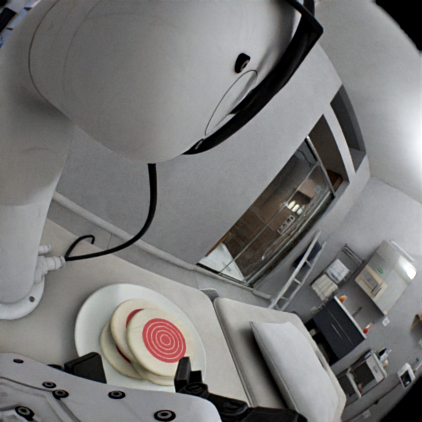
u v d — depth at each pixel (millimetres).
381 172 1468
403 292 761
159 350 162
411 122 464
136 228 1381
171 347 176
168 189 1286
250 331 399
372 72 547
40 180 83
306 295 1991
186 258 1639
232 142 1211
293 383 204
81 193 1146
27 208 83
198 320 328
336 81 1029
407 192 1058
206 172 1284
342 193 1769
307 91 1077
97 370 78
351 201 1895
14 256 89
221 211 1472
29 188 76
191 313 333
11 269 90
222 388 195
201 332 301
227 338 361
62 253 234
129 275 315
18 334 89
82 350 128
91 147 1018
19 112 52
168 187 1279
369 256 1440
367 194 1762
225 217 1509
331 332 1155
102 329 174
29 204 83
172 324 212
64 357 113
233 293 1911
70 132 105
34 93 54
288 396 184
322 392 160
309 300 1911
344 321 1105
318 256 2084
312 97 1109
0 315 81
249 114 65
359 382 534
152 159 62
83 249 282
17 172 64
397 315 693
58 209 1072
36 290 145
